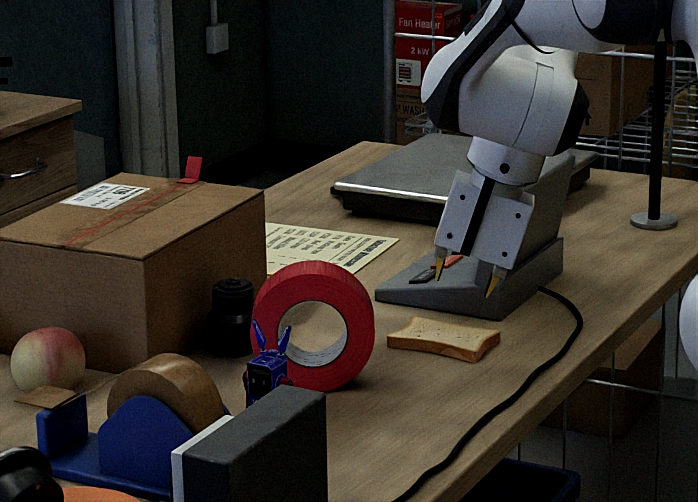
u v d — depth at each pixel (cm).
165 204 218.2
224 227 215.2
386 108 319.7
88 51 550.8
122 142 557.9
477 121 189.0
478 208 202.8
